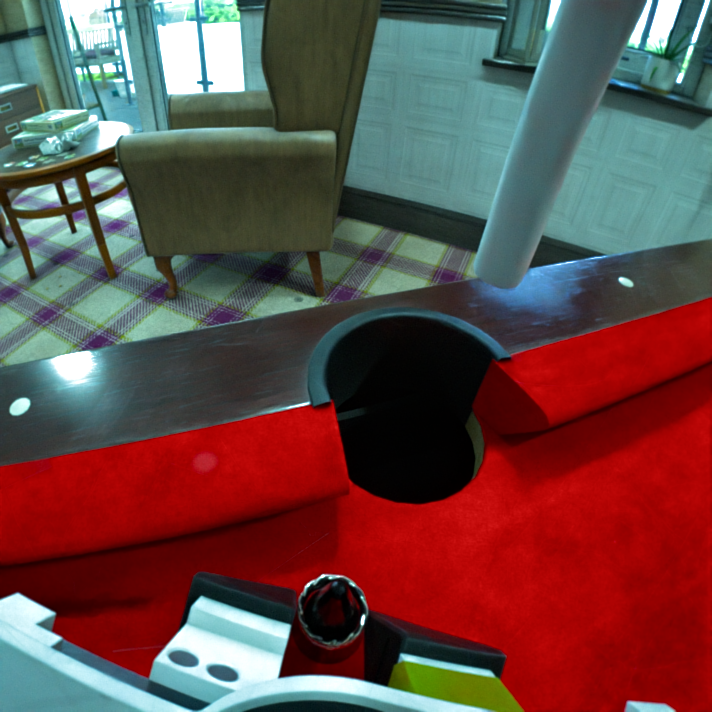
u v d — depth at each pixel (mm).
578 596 147
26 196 2434
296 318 227
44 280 1684
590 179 1364
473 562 163
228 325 224
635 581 147
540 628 140
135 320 1465
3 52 2437
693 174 1149
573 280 252
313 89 1024
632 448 198
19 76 2610
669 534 161
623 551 158
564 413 177
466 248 1795
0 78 2500
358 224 1962
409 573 162
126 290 1605
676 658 121
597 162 1316
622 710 112
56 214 1419
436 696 57
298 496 153
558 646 133
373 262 1712
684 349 201
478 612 147
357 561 167
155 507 148
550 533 169
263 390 190
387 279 1620
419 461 301
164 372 199
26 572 160
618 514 172
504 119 1408
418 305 234
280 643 80
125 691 58
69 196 2371
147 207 1254
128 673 76
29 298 1589
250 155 1123
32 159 1362
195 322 1449
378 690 55
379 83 1563
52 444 168
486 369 208
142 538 143
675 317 222
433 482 287
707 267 268
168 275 1485
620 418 214
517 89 1319
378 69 1529
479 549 167
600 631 135
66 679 56
